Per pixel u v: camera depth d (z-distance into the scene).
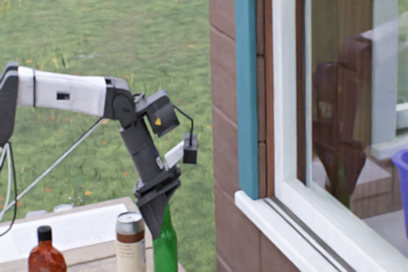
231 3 2.168
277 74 2.082
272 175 2.157
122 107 2.161
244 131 2.146
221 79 2.276
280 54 2.060
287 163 2.123
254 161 2.134
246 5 2.054
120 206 2.701
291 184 2.111
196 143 2.214
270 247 2.135
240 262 2.306
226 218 2.354
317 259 1.918
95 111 2.161
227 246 2.370
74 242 2.527
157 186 2.233
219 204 2.385
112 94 2.157
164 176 2.202
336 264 1.897
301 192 2.072
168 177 2.230
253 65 2.081
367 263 1.823
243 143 2.160
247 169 2.157
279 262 2.101
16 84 2.104
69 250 2.493
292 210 2.096
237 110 2.168
